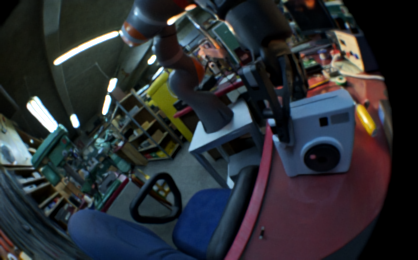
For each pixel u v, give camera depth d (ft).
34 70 3.224
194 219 2.140
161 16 0.680
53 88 6.094
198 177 5.484
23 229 0.569
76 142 18.510
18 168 1.638
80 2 2.272
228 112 2.498
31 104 3.124
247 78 0.340
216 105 2.437
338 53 0.426
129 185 2.897
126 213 2.705
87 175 2.427
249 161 3.122
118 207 2.630
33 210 1.146
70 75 6.949
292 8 0.899
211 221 1.892
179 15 0.711
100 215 1.337
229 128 2.315
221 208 1.950
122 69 12.743
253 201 0.649
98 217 1.235
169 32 1.349
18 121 3.983
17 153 1.875
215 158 5.385
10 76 1.658
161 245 1.251
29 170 2.348
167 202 3.499
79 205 4.240
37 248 0.617
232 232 0.757
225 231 0.782
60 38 3.349
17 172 1.596
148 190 2.337
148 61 17.555
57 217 2.174
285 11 3.326
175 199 2.734
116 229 1.255
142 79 27.956
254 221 0.550
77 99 11.010
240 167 3.208
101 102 18.954
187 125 4.802
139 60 16.513
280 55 0.312
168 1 0.558
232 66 2.383
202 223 1.975
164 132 9.156
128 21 0.865
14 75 1.918
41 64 3.465
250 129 2.065
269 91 0.310
